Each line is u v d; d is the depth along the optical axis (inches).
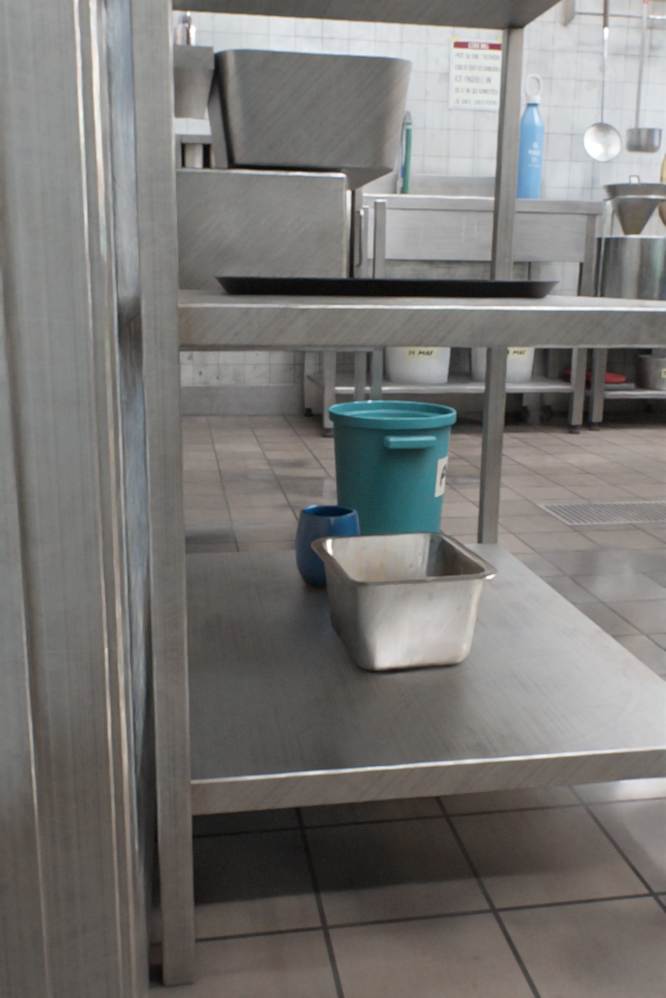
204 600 44.25
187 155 75.49
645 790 40.20
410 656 36.26
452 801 39.15
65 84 15.43
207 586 46.25
